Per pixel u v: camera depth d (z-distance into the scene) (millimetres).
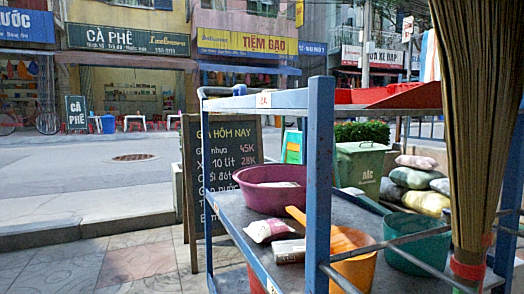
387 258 605
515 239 544
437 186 2060
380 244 399
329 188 345
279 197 832
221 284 1094
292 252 599
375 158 2142
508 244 542
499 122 313
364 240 556
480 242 332
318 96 324
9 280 1441
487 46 293
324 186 342
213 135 1595
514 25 313
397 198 2285
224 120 1622
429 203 2004
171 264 1586
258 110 507
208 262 1121
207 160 1071
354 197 973
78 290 1361
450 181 332
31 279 1449
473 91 298
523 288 777
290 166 1130
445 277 323
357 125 2839
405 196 2197
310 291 363
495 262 564
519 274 764
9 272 1511
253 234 699
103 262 1607
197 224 1522
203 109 1017
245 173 1052
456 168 319
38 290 1361
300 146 1881
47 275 1483
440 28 280
